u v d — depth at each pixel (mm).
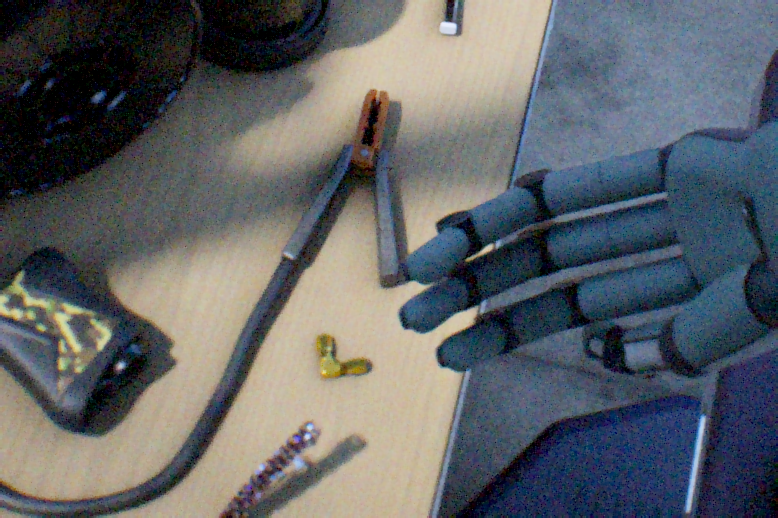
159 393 938
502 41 1164
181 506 895
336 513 907
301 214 1036
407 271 488
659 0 2416
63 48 913
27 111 930
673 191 486
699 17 2406
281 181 1051
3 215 999
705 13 2414
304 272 1008
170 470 897
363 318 993
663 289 502
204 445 921
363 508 912
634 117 2256
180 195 1031
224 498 902
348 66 1124
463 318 1005
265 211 1033
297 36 1102
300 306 992
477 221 504
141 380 941
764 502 849
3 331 908
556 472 1614
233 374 942
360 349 979
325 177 1059
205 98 1085
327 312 992
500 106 1123
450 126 1104
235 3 1057
